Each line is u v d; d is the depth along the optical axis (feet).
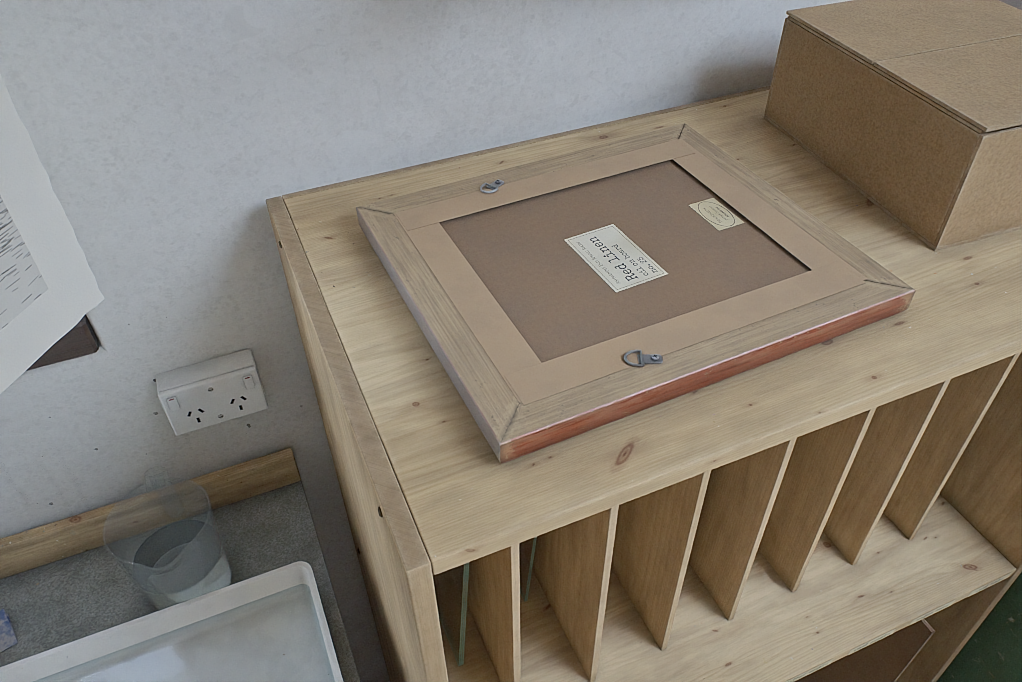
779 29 3.353
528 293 2.254
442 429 2.000
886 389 2.077
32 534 3.305
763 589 3.675
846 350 2.189
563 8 2.900
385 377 2.141
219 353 3.244
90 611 3.256
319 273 2.489
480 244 2.435
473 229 2.496
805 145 3.002
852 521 3.661
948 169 2.395
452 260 2.359
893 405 3.204
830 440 3.082
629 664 3.422
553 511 1.810
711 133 3.121
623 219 2.523
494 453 1.939
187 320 3.084
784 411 2.025
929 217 2.509
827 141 2.879
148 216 2.761
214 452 3.572
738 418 2.010
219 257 2.971
